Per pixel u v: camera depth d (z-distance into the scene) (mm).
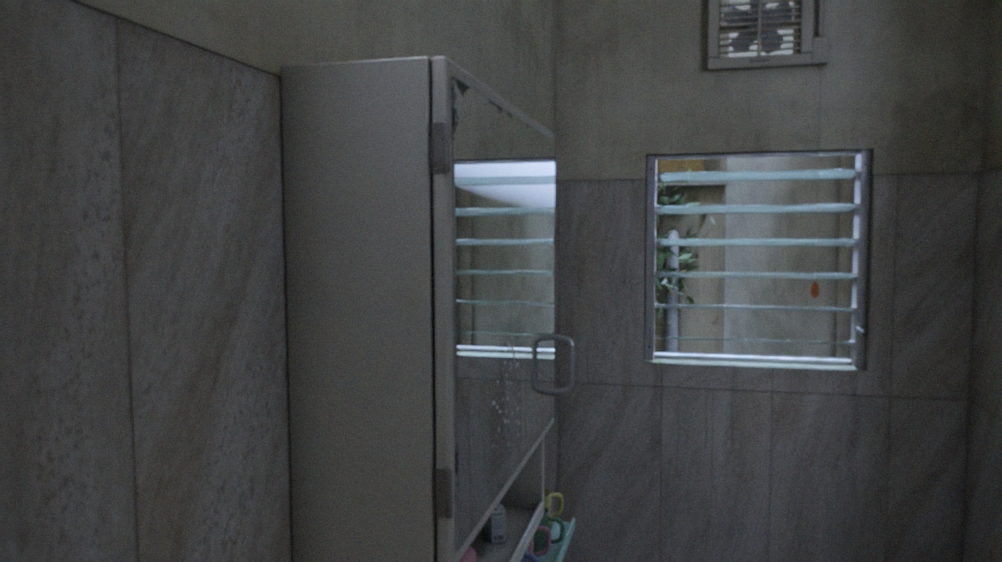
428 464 689
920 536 2063
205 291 595
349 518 712
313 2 781
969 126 1972
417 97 666
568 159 2225
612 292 2214
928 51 1982
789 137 2077
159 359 544
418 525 696
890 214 2023
